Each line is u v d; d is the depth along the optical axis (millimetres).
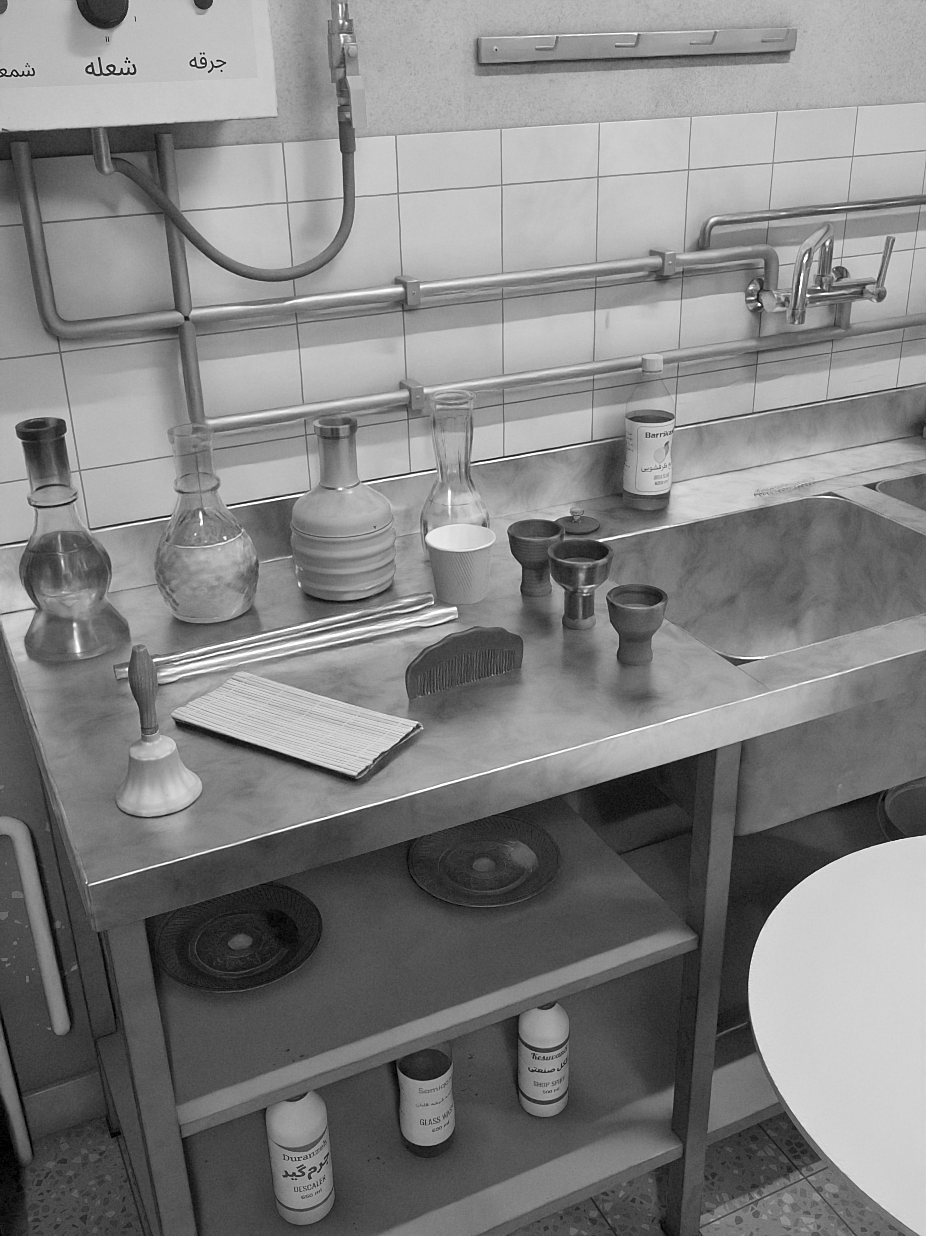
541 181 1683
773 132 1811
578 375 1787
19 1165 1882
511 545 1574
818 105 1833
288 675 1418
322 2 1479
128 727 1320
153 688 1148
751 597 1923
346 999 1411
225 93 1292
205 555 1501
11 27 1186
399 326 1674
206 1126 1271
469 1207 1567
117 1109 1722
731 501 1893
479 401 1772
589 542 1511
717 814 1418
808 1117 1023
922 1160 982
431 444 1765
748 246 1835
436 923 1527
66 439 1541
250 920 1538
